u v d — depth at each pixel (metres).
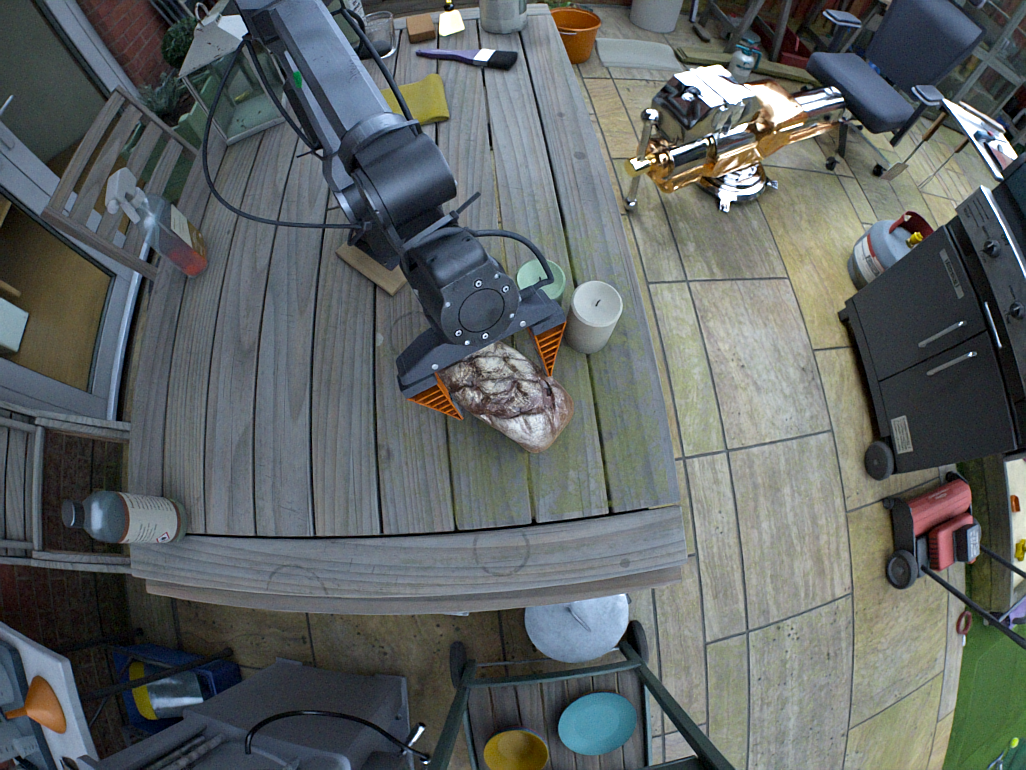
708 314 1.400
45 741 0.317
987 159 0.582
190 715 0.601
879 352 1.160
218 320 0.597
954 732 0.845
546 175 0.664
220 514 0.512
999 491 0.993
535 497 0.525
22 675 0.360
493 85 0.738
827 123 1.359
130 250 0.780
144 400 0.559
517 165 0.670
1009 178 0.514
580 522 0.516
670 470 0.531
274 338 0.586
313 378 0.568
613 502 0.521
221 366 0.574
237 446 0.540
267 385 0.566
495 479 0.531
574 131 0.695
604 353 0.576
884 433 1.159
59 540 0.856
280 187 0.671
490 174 0.665
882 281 1.097
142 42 1.098
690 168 1.278
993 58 1.112
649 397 0.558
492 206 0.645
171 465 0.531
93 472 1.098
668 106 1.085
